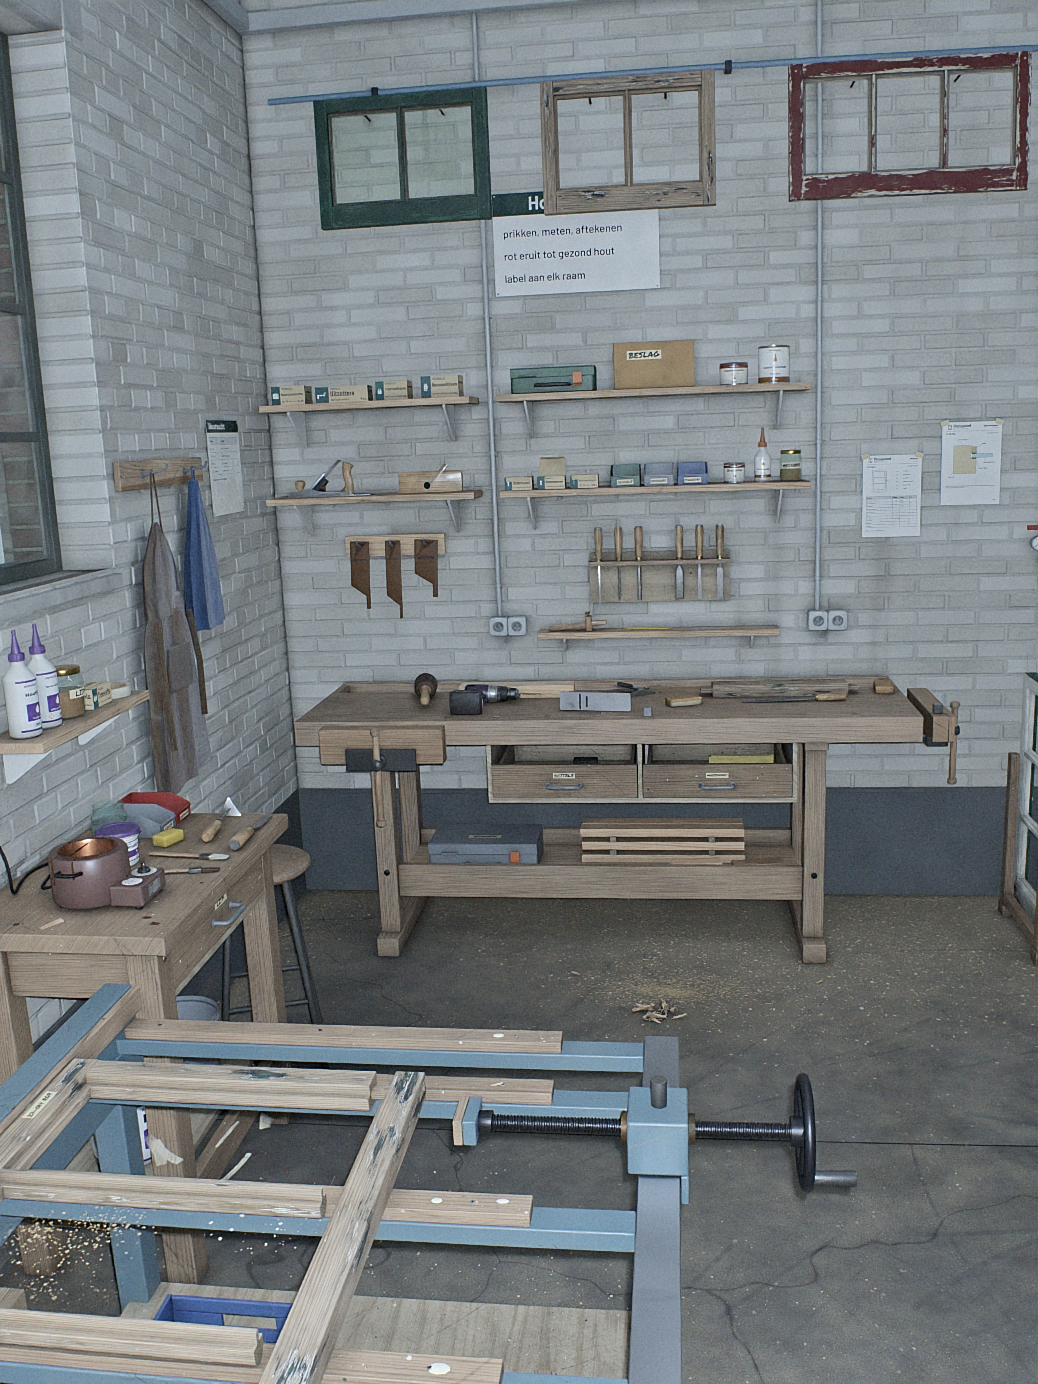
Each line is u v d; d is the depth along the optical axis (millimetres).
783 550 4389
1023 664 4366
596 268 4255
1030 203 4029
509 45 4134
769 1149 3009
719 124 4104
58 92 3001
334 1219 1496
